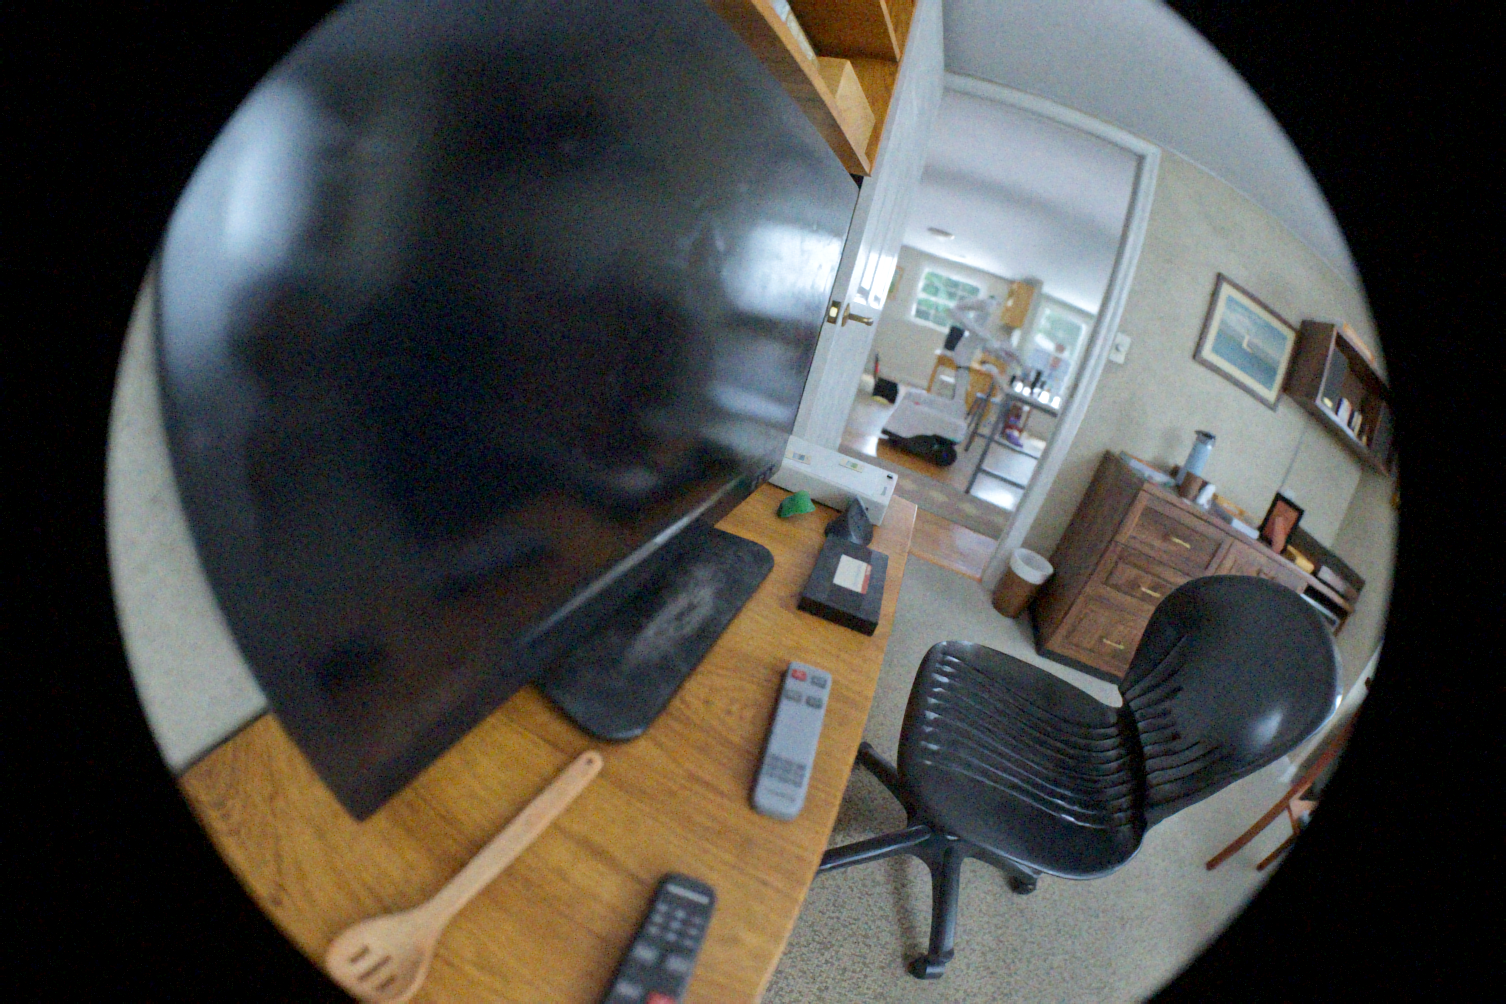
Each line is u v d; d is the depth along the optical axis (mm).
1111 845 462
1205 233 1131
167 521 156
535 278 203
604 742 354
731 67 245
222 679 210
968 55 1162
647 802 323
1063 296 5581
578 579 350
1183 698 542
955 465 3654
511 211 171
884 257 1365
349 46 65
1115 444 1589
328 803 216
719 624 508
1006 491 3400
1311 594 1071
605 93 177
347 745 171
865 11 489
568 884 244
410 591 198
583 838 280
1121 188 1670
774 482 910
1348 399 941
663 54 191
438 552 209
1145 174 1157
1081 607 1428
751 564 627
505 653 291
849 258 984
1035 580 1692
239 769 187
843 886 755
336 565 153
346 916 149
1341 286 798
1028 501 1809
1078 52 833
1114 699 1417
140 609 130
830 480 874
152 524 142
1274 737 296
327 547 146
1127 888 703
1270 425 1228
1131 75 789
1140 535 1274
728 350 444
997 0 762
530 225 184
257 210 74
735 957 222
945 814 511
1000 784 567
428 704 229
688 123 242
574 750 347
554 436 266
